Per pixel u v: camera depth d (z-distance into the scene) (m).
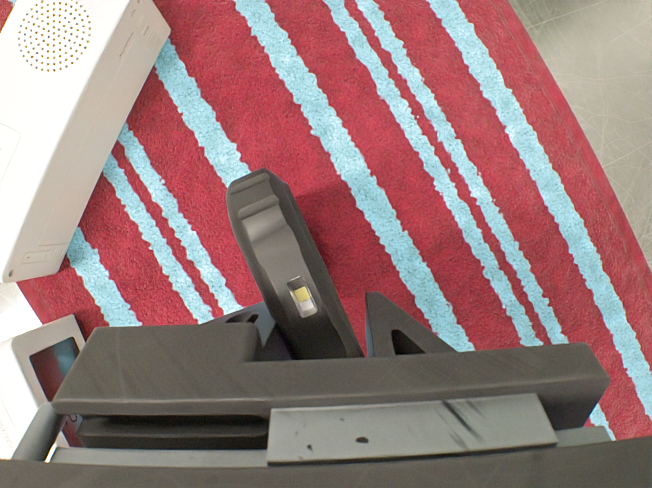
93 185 0.205
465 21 0.218
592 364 0.057
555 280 0.229
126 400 0.057
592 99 0.230
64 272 0.208
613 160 0.232
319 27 0.212
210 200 0.212
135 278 0.211
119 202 0.209
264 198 0.087
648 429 0.239
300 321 0.088
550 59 0.227
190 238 0.212
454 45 0.218
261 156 0.213
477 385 0.056
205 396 0.057
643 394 0.238
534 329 0.229
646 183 0.235
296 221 0.089
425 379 0.058
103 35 0.160
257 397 0.057
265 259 0.087
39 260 0.185
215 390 0.058
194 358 0.063
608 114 0.231
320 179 0.216
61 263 0.208
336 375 0.059
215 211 0.213
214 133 0.211
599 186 0.228
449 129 0.220
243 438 0.063
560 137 0.225
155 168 0.209
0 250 0.161
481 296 0.226
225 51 0.209
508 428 0.053
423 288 0.223
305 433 0.054
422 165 0.220
